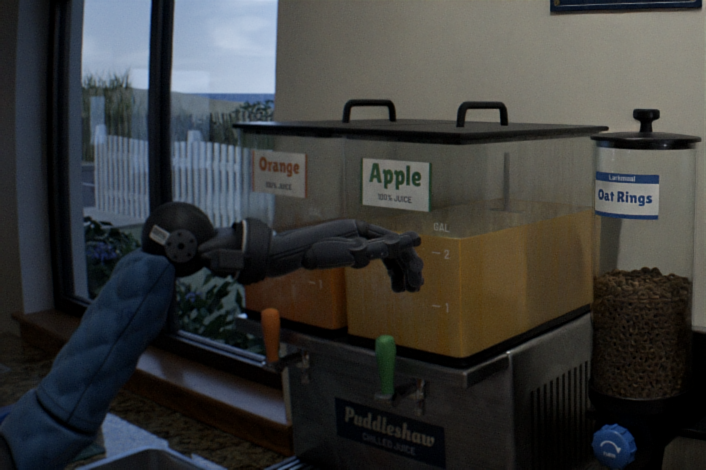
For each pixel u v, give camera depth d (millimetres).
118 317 646
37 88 2150
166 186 1965
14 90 2083
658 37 1248
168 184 1975
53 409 608
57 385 617
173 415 1739
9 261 2138
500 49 1359
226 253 649
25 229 2122
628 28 1267
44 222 2185
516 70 1348
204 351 1880
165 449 1548
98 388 634
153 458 1540
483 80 1374
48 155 2185
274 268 740
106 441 1541
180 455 1532
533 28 1333
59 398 613
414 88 1433
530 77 1338
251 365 1805
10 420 596
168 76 1962
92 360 630
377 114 1469
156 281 665
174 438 1614
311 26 1532
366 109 1480
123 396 1807
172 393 1760
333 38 1509
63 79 2195
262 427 1626
